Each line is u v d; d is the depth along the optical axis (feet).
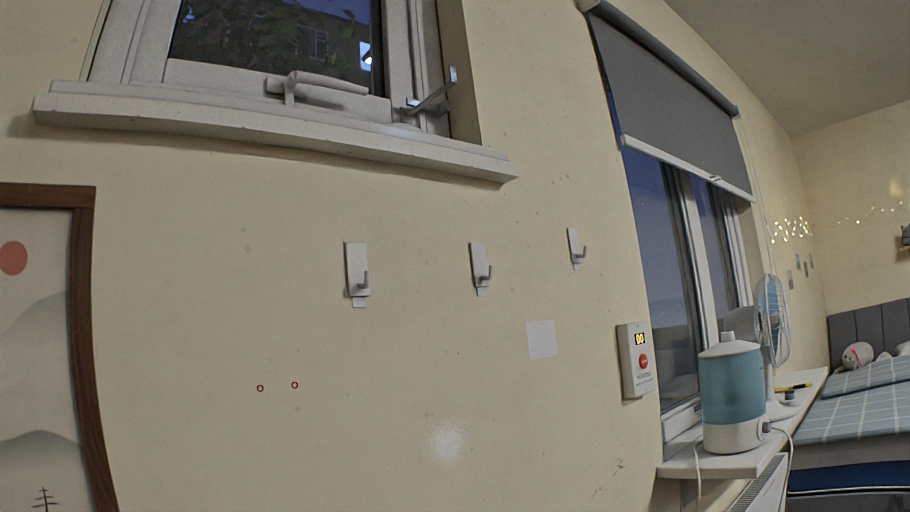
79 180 1.234
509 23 2.959
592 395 2.721
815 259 9.718
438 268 2.173
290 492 1.526
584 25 3.676
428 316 2.084
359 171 2.000
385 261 1.998
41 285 1.066
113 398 1.202
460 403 2.098
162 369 1.341
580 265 2.880
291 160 1.801
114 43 1.531
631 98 3.778
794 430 6.103
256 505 1.432
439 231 2.219
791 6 5.227
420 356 2.015
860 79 7.133
